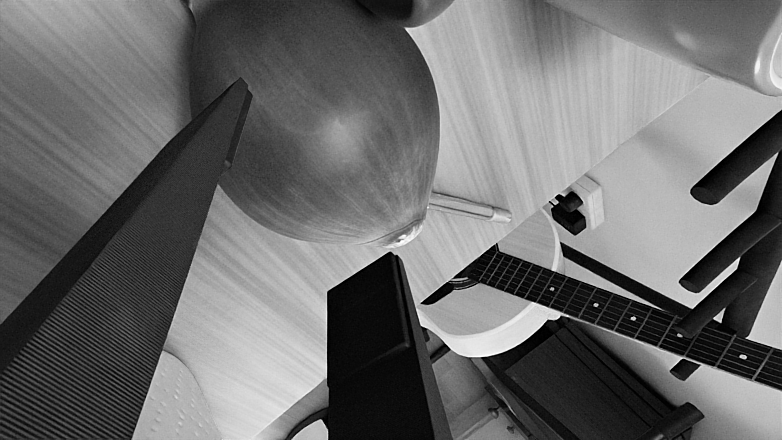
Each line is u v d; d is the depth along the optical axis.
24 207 0.187
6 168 0.177
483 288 0.902
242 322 0.276
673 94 0.318
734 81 0.168
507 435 2.439
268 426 1.836
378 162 0.146
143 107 0.183
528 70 0.253
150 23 0.168
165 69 0.179
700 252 1.029
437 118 0.159
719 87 0.733
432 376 0.104
